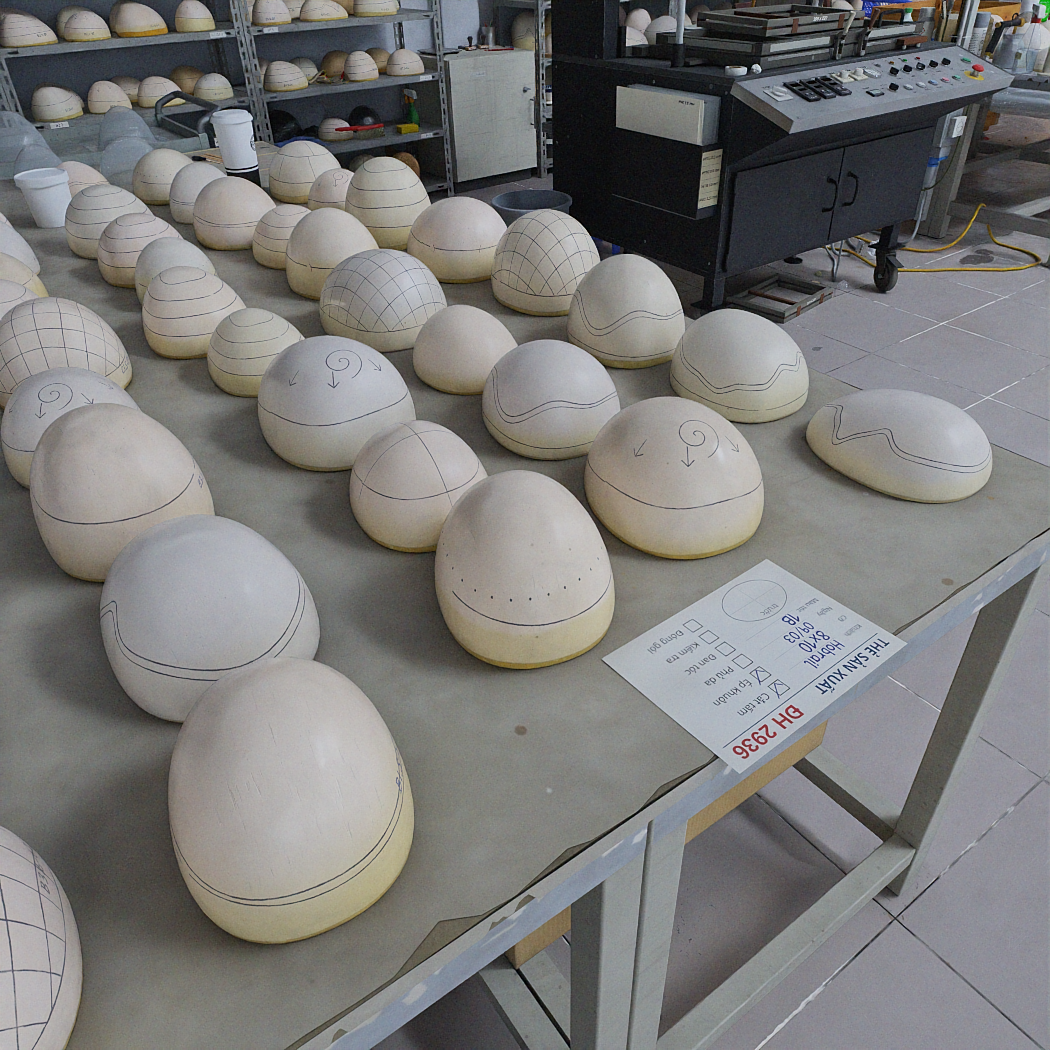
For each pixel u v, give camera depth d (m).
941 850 1.353
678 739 0.619
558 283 1.262
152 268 1.322
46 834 0.569
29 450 0.896
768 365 0.982
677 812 0.636
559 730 0.629
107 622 0.647
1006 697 1.612
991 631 0.979
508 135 4.752
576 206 3.153
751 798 1.443
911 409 0.870
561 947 1.242
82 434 0.756
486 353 1.072
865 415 0.891
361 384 0.918
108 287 1.461
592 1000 0.742
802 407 1.033
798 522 0.837
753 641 0.700
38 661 0.706
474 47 4.673
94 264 1.567
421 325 1.199
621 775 0.595
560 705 0.650
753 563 0.786
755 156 2.493
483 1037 1.144
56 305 1.071
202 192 1.614
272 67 3.940
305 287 1.375
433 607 0.748
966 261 3.622
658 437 0.779
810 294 3.349
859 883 1.173
